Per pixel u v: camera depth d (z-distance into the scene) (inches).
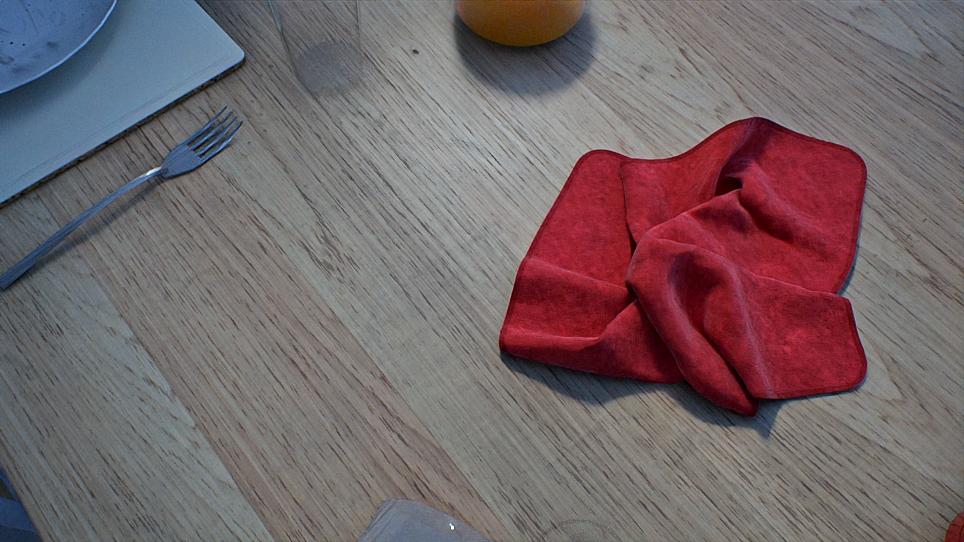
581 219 23.92
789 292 22.45
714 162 23.65
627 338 21.43
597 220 23.91
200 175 24.70
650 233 22.14
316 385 21.74
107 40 26.71
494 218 24.04
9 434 21.18
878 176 24.67
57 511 20.32
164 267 23.31
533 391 21.66
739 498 20.45
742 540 20.01
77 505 20.38
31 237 23.75
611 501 20.40
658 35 27.15
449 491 20.50
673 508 20.33
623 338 21.37
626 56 26.77
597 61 26.68
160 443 21.06
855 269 23.28
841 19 27.41
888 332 22.43
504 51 26.88
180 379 21.82
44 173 24.44
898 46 26.89
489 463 20.81
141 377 21.85
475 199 24.34
